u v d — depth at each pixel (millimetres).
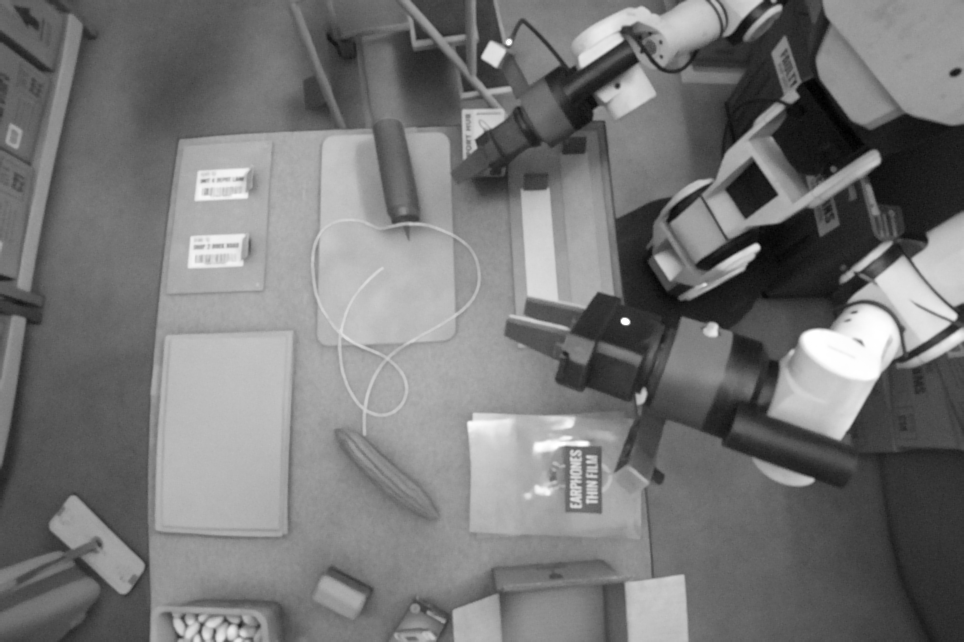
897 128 580
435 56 1960
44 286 1735
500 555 758
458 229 878
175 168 900
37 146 1735
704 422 419
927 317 506
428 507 752
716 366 407
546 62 1959
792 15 1393
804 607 1509
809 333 405
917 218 1385
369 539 761
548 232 873
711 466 1618
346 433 770
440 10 1377
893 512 1545
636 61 643
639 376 429
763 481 1607
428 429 799
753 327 1725
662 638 618
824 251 1381
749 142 889
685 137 1890
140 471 1594
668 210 1160
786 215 878
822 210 1373
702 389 408
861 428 1376
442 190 889
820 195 825
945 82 488
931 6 473
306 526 765
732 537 1567
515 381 818
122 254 1764
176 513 753
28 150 1705
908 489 1487
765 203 961
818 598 1515
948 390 1090
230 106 1904
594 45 682
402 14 2006
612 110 706
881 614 1506
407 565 754
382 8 2012
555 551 760
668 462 1620
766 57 1578
